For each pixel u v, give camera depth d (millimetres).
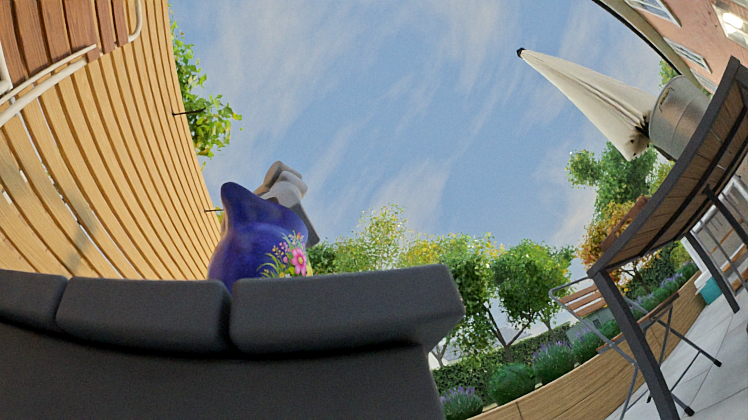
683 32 2505
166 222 832
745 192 1221
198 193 1161
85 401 57
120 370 75
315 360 103
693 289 1709
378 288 119
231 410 80
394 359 108
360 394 95
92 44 295
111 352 79
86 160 410
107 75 435
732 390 240
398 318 110
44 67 193
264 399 87
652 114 577
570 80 1384
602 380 1133
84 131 386
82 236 391
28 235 226
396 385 99
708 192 668
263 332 97
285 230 237
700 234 2071
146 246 681
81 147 385
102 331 76
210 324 94
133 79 559
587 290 1174
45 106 249
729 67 240
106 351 78
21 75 148
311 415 86
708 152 466
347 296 114
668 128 538
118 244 540
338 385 96
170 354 97
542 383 1422
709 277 1459
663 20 2754
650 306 1728
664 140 584
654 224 705
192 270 1029
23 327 66
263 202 240
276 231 225
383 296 117
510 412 1044
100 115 446
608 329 1610
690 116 445
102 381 67
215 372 90
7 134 163
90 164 421
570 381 1150
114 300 87
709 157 493
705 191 685
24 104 169
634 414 730
